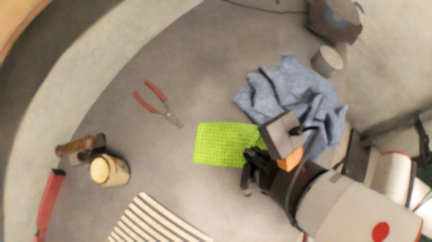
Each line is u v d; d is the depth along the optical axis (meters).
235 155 0.340
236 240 0.301
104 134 0.367
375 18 0.420
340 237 0.078
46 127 0.274
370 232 0.056
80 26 0.238
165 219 0.312
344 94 0.433
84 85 0.354
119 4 0.295
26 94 0.180
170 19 0.517
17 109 0.164
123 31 0.373
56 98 0.278
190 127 0.383
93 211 0.304
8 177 0.145
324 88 0.421
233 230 0.309
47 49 0.188
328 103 0.335
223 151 0.346
